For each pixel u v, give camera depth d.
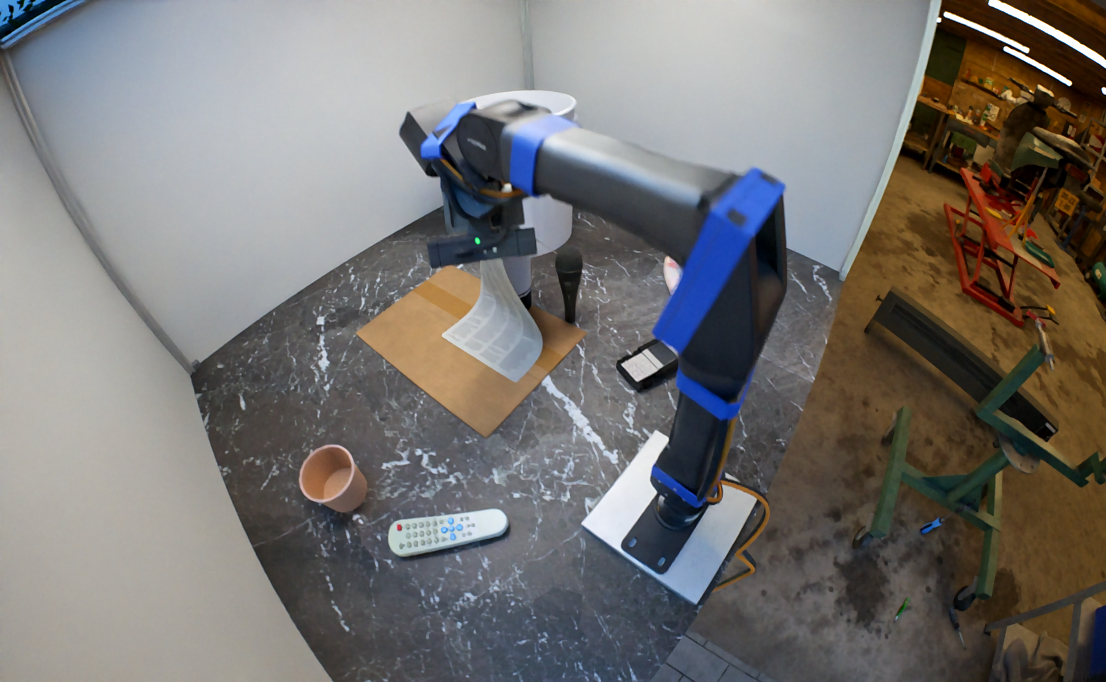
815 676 0.779
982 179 2.296
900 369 1.561
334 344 0.814
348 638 0.413
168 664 0.162
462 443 0.640
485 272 0.775
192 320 0.738
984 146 2.787
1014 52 2.449
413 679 0.381
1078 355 1.404
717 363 0.258
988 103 2.655
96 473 0.235
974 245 2.314
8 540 0.086
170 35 0.428
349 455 0.547
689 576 0.457
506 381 0.722
